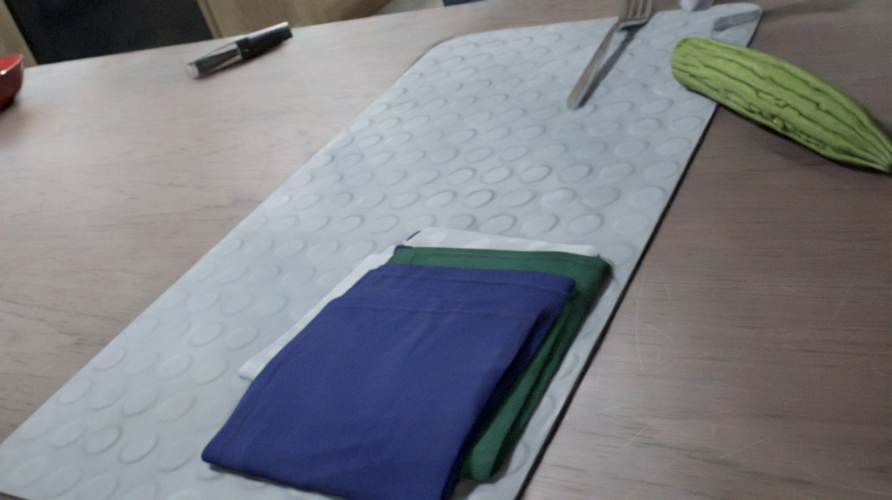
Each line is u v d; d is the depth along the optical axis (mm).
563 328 403
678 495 315
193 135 797
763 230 435
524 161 565
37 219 729
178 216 651
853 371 341
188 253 594
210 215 637
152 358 488
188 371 467
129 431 435
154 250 613
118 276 594
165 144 798
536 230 490
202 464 399
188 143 783
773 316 381
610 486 327
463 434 350
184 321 513
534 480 340
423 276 454
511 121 623
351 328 427
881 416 318
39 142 921
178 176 721
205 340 489
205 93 897
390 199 572
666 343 386
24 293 613
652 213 472
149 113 894
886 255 393
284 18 3269
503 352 383
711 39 562
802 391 340
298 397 395
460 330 401
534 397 373
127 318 540
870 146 440
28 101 1088
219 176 695
